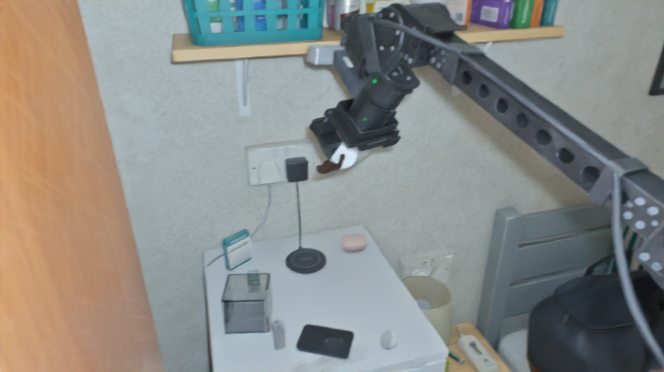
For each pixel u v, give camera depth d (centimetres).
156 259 108.1
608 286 139.8
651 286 144.2
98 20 84.2
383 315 89.0
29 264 22.8
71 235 28.1
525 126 46.9
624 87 125.9
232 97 96.9
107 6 83.7
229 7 75.4
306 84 100.2
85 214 30.7
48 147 26.1
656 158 141.3
